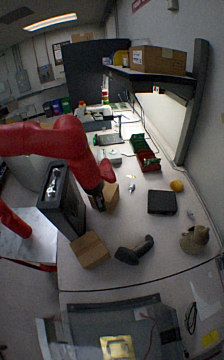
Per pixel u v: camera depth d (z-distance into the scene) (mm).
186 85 458
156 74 407
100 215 633
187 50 431
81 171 337
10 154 223
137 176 776
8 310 779
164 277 431
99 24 2030
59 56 2737
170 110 829
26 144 223
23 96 3366
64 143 240
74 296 398
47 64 2834
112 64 904
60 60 2841
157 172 786
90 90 1483
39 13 861
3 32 941
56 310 896
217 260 425
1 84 2721
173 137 882
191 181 720
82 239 460
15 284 1028
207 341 178
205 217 574
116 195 619
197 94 471
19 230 611
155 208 595
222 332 182
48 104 3469
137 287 416
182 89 473
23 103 3558
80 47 1047
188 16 258
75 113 1472
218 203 529
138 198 681
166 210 583
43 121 3666
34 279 1104
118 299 390
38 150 242
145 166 756
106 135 1057
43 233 705
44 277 1132
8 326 619
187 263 451
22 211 805
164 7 331
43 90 3433
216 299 313
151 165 756
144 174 782
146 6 456
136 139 940
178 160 774
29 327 694
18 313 788
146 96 1177
